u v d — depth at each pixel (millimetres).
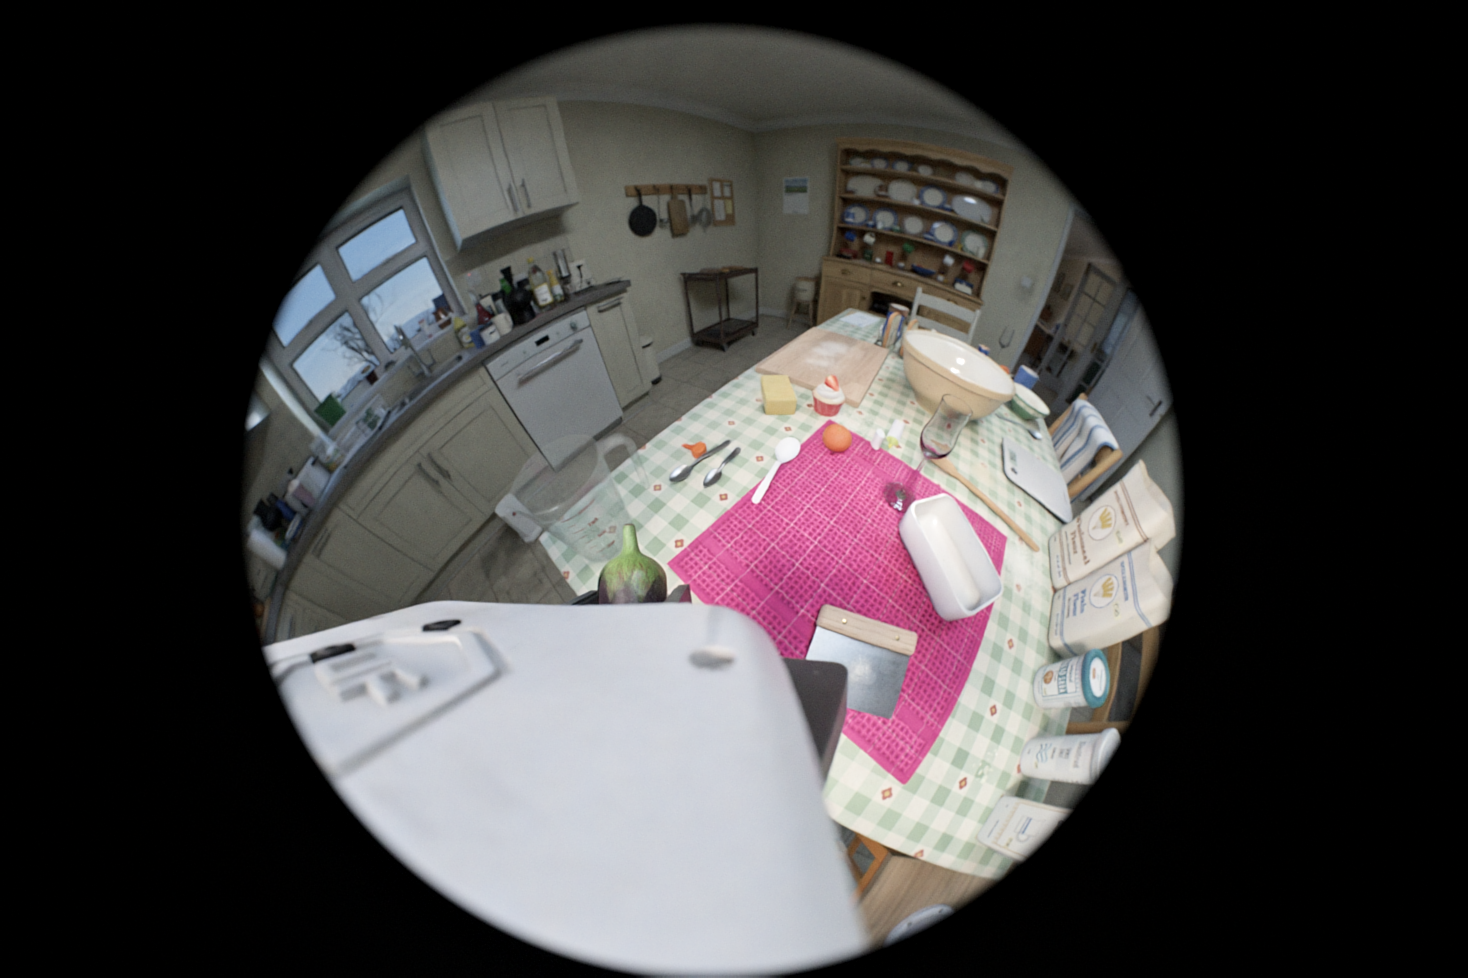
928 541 242
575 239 1176
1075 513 925
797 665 55
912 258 1495
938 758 159
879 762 175
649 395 1889
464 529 1141
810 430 476
